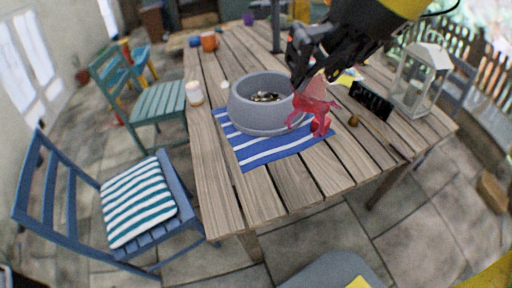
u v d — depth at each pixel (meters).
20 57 1.068
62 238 0.346
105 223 0.610
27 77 1.308
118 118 1.708
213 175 0.439
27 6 0.883
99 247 0.943
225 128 0.539
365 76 0.728
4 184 0.809
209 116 0.581
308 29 0.145
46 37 1.590
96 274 0.816
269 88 0.620
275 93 0.595
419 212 1.040
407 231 0.972
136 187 0.697
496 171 1.128
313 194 0.397
